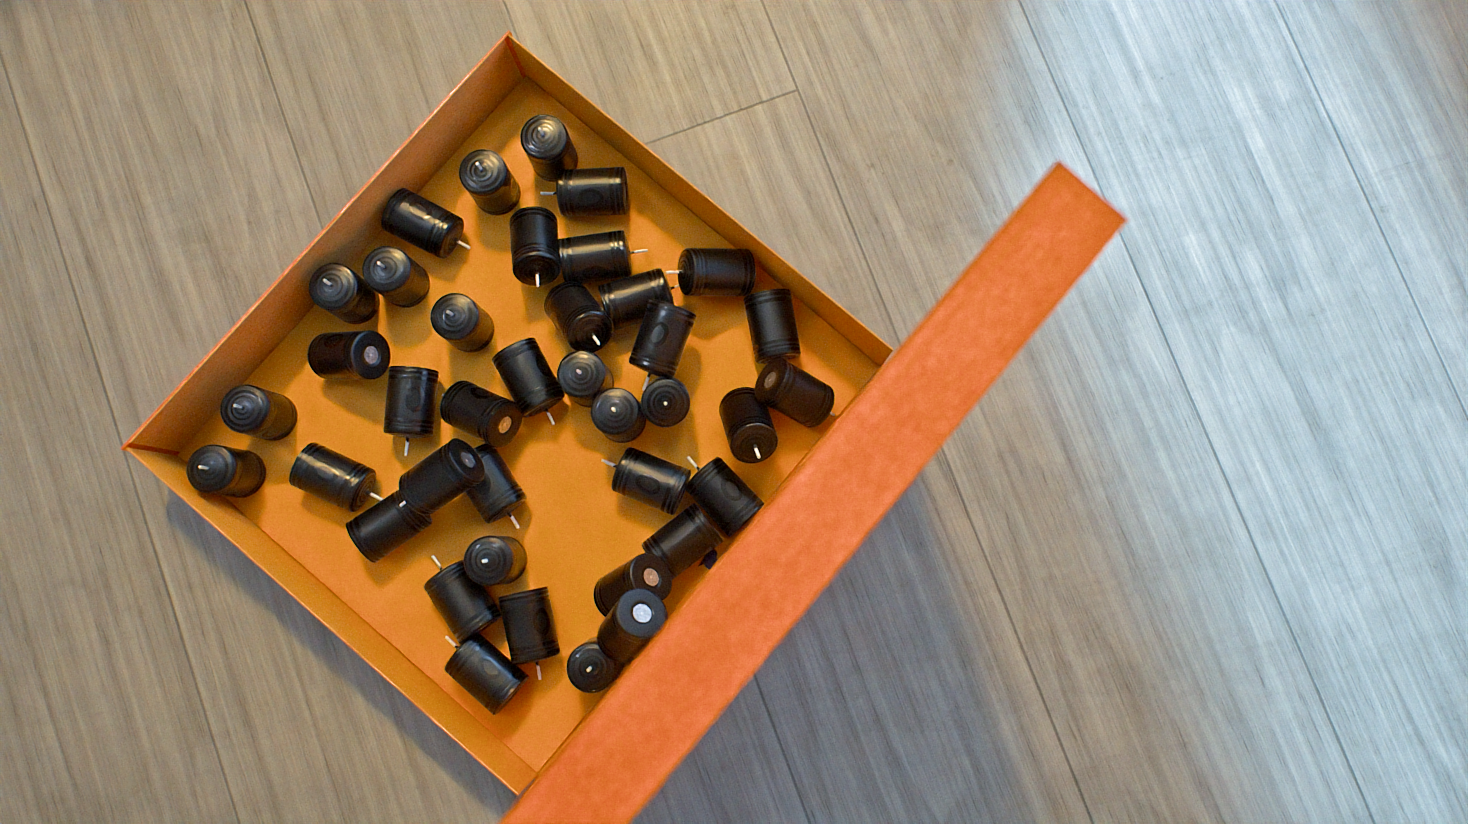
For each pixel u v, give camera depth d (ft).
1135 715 2.611
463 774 2.580
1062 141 2.785
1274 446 2.694
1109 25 2.825
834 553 1.207
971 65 2.808
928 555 2.653
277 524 2.633
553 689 2.591
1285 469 2.687
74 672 2.601
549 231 2.606
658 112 2.785
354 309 2.589
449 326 2.528
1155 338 2.725
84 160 2.756
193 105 2.776
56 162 2.754
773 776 2.586
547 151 2.584
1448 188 2.780
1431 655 2.635
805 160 2.773
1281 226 2.763
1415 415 2.707
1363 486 2.684
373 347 2.563
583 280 2.641
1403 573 2.659
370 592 2.615
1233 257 2.752
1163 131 2.791
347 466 2.554
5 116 2.768
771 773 2.587
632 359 2.526
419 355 2.687
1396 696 2.622
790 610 1.199
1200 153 2.785
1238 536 2.666
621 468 2.544
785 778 2.586
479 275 2.713
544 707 2.586
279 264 2.727
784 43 2.811
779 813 2.576
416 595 2.615
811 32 2.815
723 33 2.813
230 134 2.767
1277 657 2.631
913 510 2.666
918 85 2.800
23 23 2.799
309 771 2.578
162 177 2.752
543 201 2.738
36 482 2.655
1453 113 2.804
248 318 2.489
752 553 1.199
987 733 2.603
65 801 2.564
